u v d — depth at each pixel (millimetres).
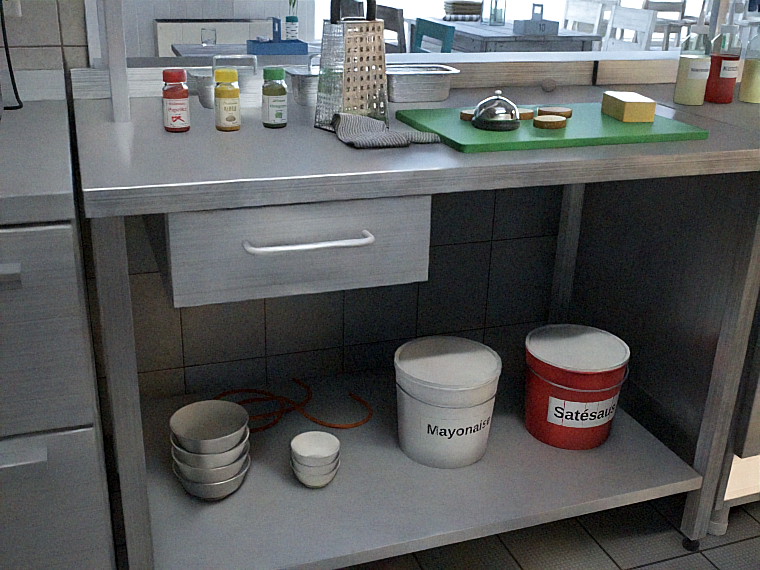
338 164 1260
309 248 1201
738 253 1598
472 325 2269
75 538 1278
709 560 1810
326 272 1273
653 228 1927
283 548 1508
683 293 1851
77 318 1156
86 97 1695
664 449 1846
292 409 1945
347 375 2118
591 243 2171
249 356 2075
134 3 5096
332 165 1253
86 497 1259
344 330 2140
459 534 1576
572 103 1735
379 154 1327
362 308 2134
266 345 2080
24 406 1175
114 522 1868
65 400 1193
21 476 1175
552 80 1937
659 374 1960
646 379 2009
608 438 1881
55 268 1121
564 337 1884
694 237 1800
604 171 1363
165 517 1577
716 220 1731
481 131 1443
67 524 1265
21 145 1313
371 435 1864
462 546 1831
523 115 1546
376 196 1242
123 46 1450
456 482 1710
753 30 6703
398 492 1673
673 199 1851
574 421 1800
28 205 1080
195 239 1184
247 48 3348
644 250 1967
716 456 1741
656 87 2081
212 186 1153
